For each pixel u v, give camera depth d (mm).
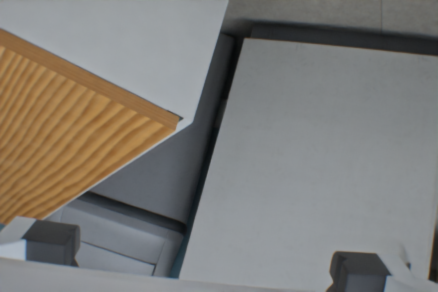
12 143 997
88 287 89
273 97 1690
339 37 1815
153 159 1739
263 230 1521
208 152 2228
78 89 793
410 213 1473
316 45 1744
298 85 1693
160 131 842
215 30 908
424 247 1428
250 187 1580
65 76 774
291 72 1716
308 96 1672
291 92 1687
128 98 810
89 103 819
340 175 1551
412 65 1660
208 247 1526
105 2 830
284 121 1650
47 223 141
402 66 1664
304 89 1684
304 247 1483
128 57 826
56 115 872
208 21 906
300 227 1508
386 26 1759
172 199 1710
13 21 757
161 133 846
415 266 1411
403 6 1670
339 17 1777
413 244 1436
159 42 856
